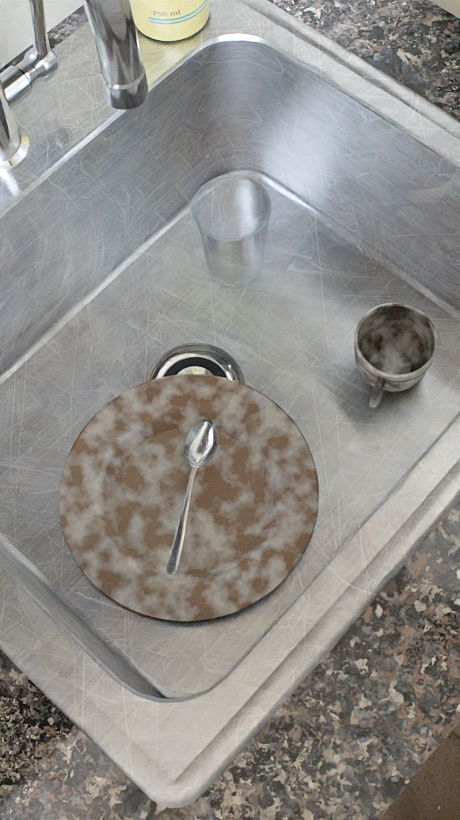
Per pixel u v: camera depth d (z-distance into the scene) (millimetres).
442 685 605
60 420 875
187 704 604
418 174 805
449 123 777
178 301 920
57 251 847
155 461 850
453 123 777
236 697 605
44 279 857
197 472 844
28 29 826
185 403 857
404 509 650
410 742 591
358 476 842
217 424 857
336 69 807
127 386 886
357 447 853
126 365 894
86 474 833
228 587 789
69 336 909
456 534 644
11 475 855
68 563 821
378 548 640
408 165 806
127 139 827
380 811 575
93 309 920
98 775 590
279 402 874
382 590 631
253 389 856
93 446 843
